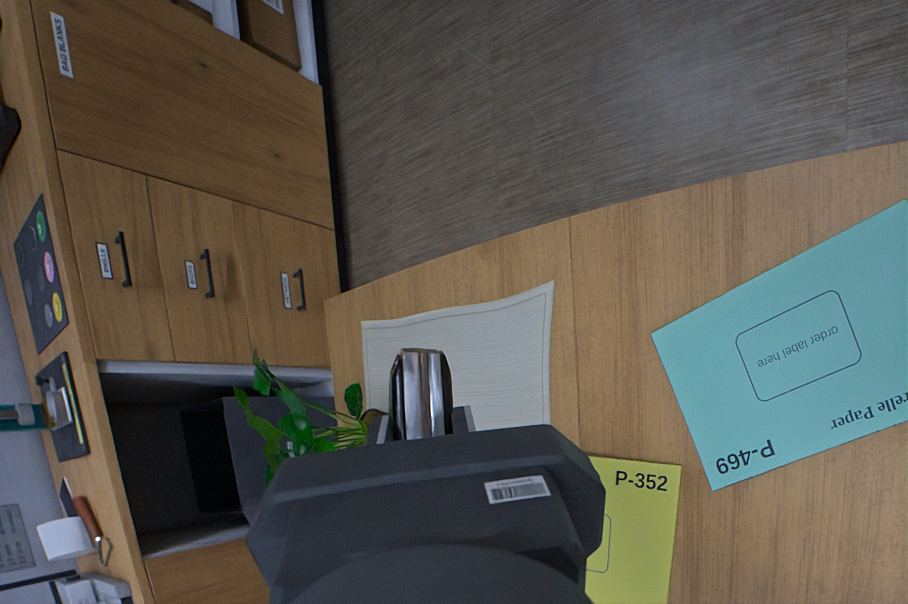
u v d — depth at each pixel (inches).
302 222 56.08
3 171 40.24
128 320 42.60
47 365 44.86
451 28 47.60
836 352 13.00
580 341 16.80
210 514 74.05
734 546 16.34
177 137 42.69
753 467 15.17
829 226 12.14
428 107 52.04
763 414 14.53
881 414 12.91
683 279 14.51
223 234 48.57
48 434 52.00
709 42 37.26
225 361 51.53
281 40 51.40
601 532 7.21
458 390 19.85
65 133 35.35
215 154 46.04
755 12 34.90
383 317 20.74
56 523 46.68
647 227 14.49
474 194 52.87
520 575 4.04
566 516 5.61
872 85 33.03
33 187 37.14
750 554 16.15
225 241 48.91
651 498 17.14
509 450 6.24
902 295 11.75
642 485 17.15
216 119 45.31
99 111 36.96
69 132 35.56
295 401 16.18
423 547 3.94
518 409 18.78
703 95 38.98
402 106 53.60
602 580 19.01
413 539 5.16
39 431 53.56
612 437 17.33
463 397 19.84
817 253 12.42
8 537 52.25
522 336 17.77
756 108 37.44
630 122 42.66
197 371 49.74
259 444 59.54
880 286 11.93
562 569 5.35
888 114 33.21
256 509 6.25
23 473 52.77
